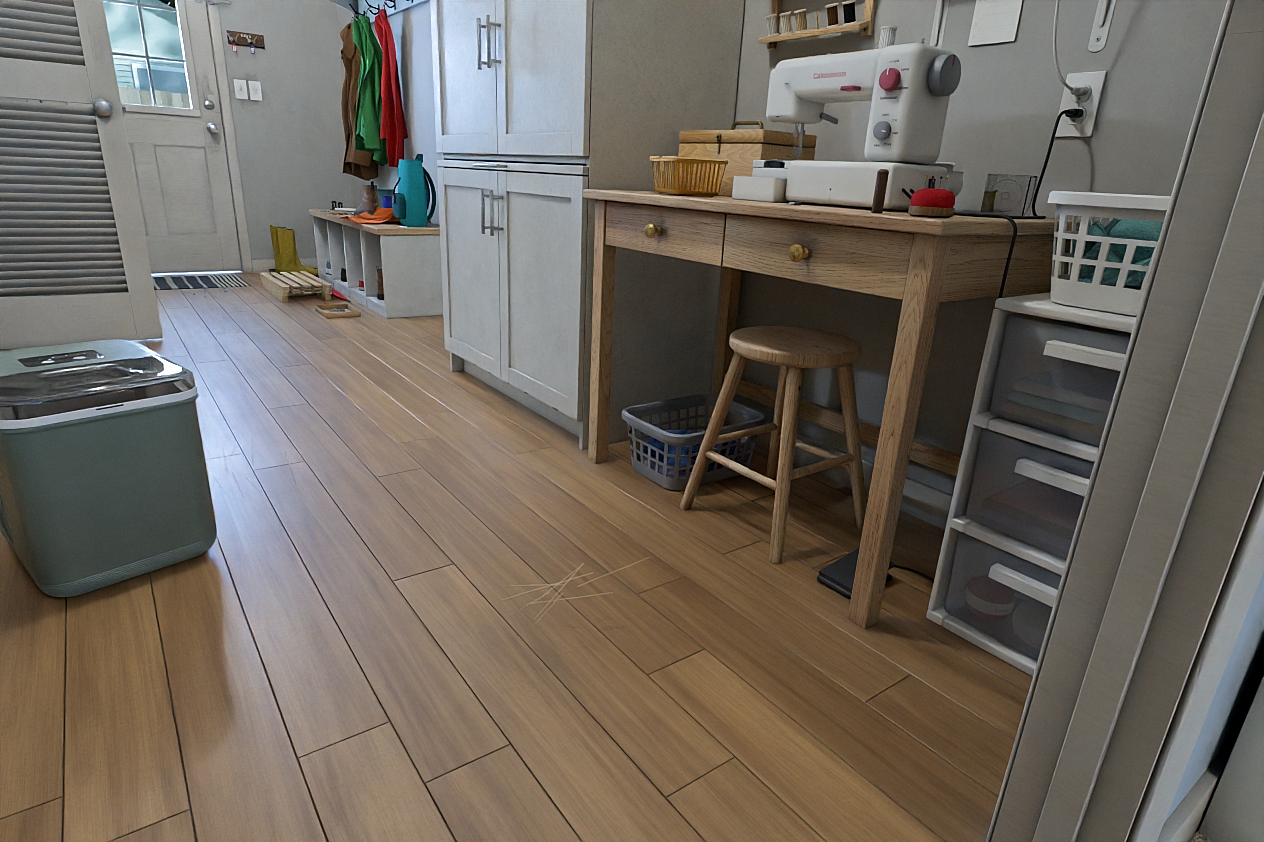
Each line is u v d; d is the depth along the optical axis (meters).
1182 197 0.594
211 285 4.372
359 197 5.061
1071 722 0.730
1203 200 0.584
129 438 1.270
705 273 2.196
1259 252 0.552
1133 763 0.698
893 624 1.352
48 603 1.282
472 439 2.154
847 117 1.786
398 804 0.919
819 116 1.528
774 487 1.544
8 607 1.265
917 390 1.189
